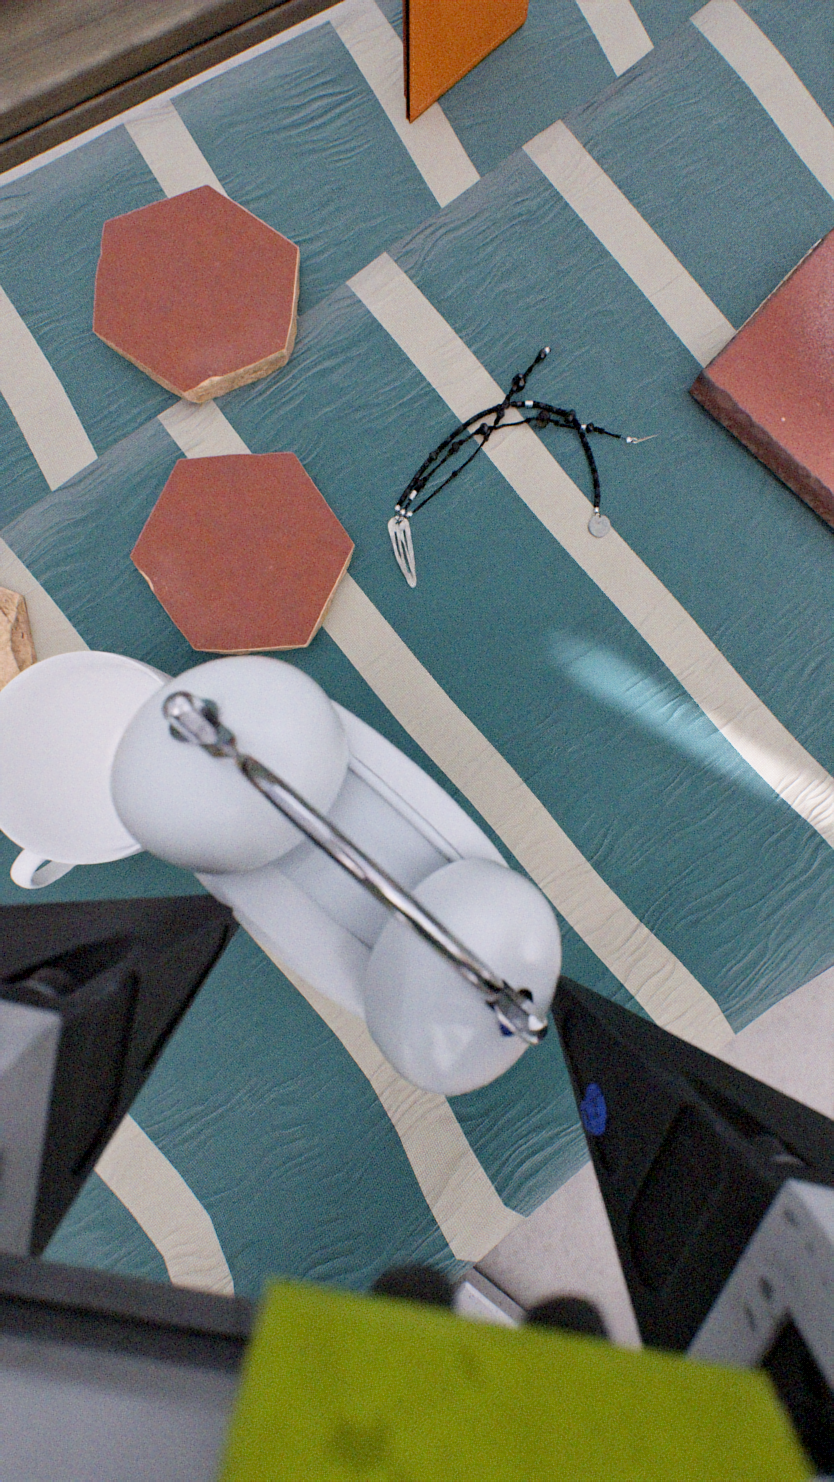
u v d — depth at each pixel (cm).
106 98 42.1
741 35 30.3
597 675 28.3
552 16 30.0
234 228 27.0
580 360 29.0
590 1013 9.1
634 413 29.0
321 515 26.6
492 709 27.9
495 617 28.1
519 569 28.3
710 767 28.3
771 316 27.5
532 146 29.4
